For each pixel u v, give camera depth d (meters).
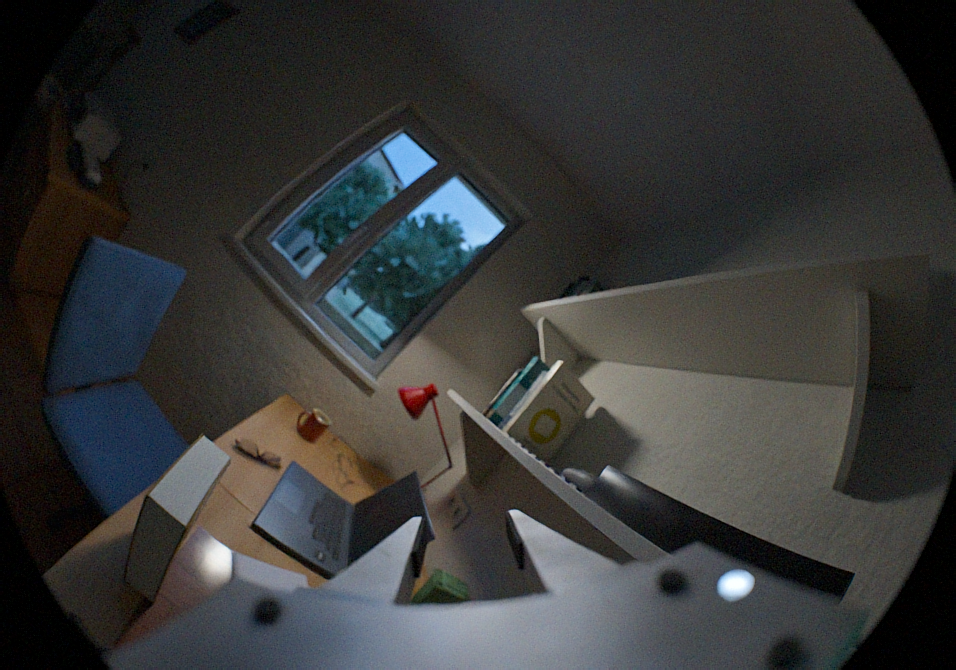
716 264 0.723
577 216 1.462
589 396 0.745
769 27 0.224
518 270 1.349
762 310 0.317
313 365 1.076
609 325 0.706
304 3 0.950
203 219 0.908
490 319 1.304
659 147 0.934
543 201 1.400
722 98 0.570
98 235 0.564
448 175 1.330
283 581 0.312
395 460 1.166
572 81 0.945
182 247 0.875
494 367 1.306
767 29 0.236
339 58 1.071
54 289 0.362
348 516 0.648
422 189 1.292
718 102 0.594
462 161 1.353
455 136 1.265
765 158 0.600
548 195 1.411
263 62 0.930
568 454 0.706
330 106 1.077
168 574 0.146
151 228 0.801
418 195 1.286
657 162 0.998
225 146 0.918
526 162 1.378
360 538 0.549
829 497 0.156
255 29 0.869
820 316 0.224
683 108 0.719
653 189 1.124
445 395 1.238
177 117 0.784
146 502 0.115
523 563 0.084
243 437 0.578
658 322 0.549
